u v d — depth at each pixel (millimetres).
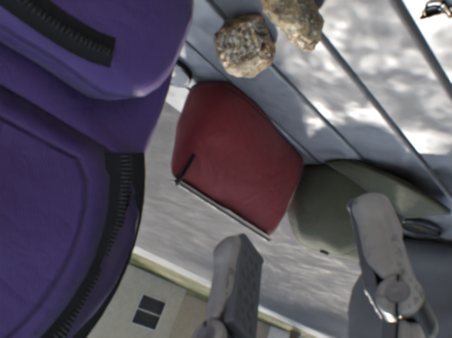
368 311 701
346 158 551
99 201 290
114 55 268
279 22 313
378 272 126
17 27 241
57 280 271
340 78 405
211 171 476
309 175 595
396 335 111
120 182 299
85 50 259
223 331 138
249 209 541
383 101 413
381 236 135
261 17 363
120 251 292
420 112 407
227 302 146
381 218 140
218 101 469
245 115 486
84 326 282
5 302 254
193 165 462
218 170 480
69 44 254
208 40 426
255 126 500
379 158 519
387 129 455
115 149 299
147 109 327
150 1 280
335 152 547
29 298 261
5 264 251
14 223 252
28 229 257
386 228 137
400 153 490
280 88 458
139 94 289
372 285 125
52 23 246
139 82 281
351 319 718
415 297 115
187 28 308
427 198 498
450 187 521
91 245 286
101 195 291
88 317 280
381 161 524
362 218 142
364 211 144
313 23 314
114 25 268
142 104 325
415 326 114
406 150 480
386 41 340
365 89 414
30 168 264
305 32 314
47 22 245
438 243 686
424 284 673
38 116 269
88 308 280
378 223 139
